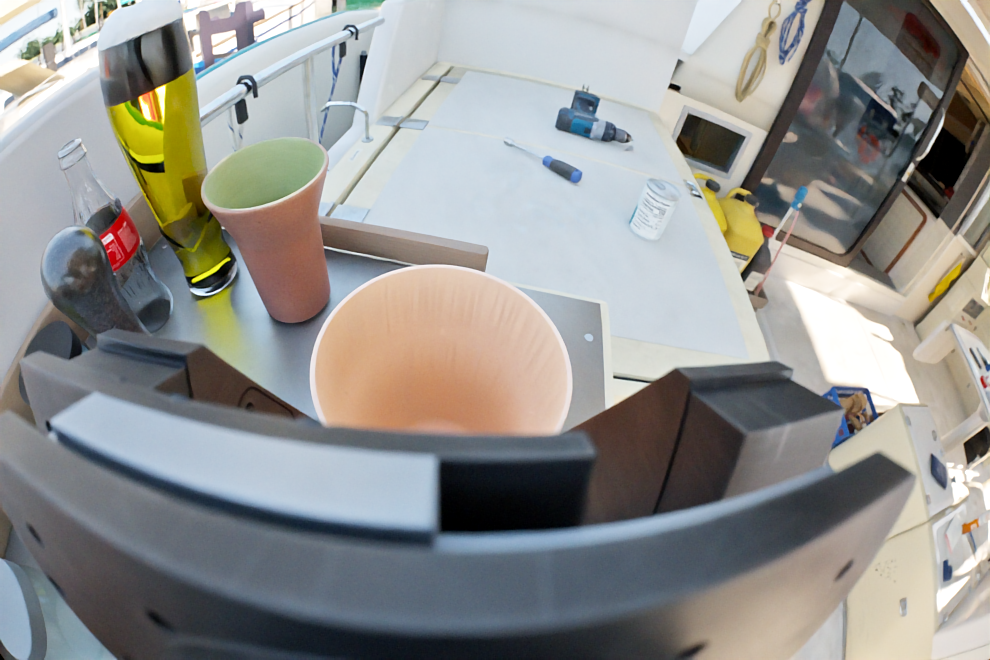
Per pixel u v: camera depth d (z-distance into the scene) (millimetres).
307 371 251
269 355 252
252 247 206
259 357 248
